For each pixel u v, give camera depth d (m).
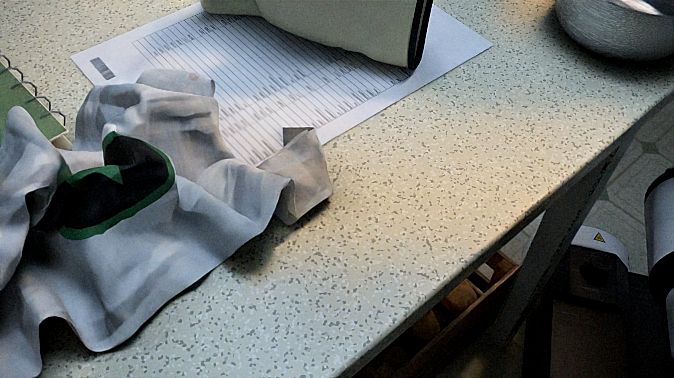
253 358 0.411
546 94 0.581
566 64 0.610
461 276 0.468
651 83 0.596
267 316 0.430
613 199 1.471
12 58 0.592
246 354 0.413
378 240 0.473
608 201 1.467
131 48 0.603
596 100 0.578
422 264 0.461
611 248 1.150
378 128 0.547
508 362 1.208
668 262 0.663
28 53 0.597
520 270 1.035
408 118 0.556
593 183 0.812
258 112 0.553
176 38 0.615
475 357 1.212
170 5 0.651
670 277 0.665
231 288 0.443
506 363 1.206
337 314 0.433
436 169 0.519
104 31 0.621
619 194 1.481
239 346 0.416
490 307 1.130
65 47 0.604
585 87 0.589
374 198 0.498
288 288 0.445
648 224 0.732
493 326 1.255
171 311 0.431
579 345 1.026
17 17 0.632
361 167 0.518
